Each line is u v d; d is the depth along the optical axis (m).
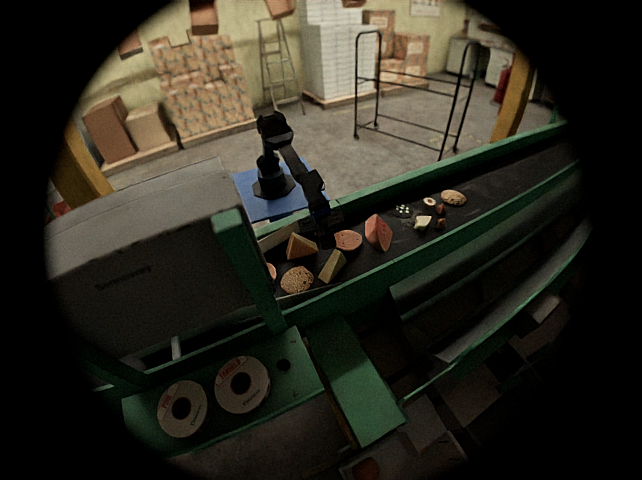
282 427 1.153
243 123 3.733
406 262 0.730
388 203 0.989
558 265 0.766
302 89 4.726
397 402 0.543
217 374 0.512
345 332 0.690
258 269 0.392
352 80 4.125
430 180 1.061
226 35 3.233
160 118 3.337
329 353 0.653
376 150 3.028
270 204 1.068
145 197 0.386
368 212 0.960
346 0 2.923
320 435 1.117
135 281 0.345
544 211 0.988
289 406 0.445
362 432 0.516
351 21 3.812
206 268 0.394
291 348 0.544
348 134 3.411
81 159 0.973
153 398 0.475
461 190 1.018
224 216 0.331
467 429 0.723
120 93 3.382
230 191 0.372
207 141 3.653
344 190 2.498
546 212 0.991
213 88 3.290
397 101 4.277
